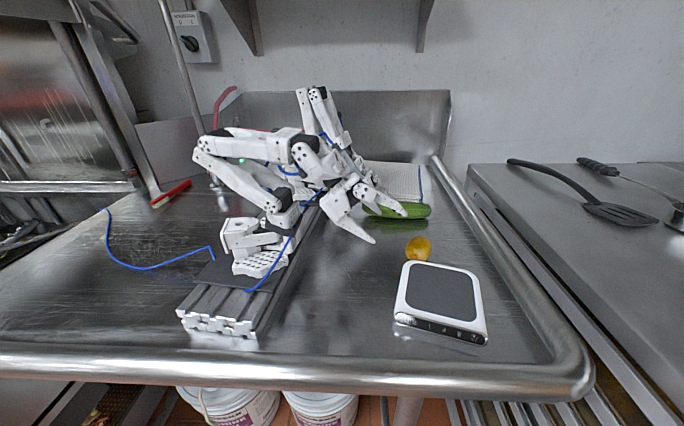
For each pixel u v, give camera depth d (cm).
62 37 61.2
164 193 77.3
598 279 35.5
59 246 56.1
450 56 79.0
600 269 37.1
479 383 28.1
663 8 70.7
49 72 68.4
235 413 82.2
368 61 80.8
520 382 28.0
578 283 36.6
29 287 46.0
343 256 51.6
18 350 31.8
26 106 73.4
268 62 82.3
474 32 75.6
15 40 64.8
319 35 77.8
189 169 87.0
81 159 81.4
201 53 76.8
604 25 73.2
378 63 80.9
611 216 47.0
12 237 75.6
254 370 29.5
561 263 39.7
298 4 74.2
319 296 43.1
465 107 86.4
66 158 81.4
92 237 58.7
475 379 28.3
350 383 28.7
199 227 61.4
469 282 42.4
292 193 39.9
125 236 58.8
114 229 61.3
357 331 37.5
